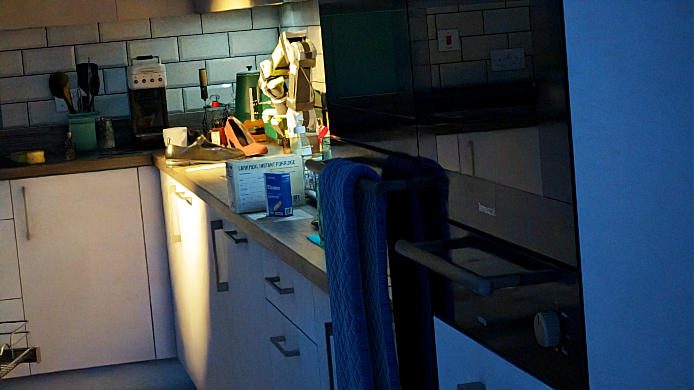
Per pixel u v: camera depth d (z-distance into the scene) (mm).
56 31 6359
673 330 1413
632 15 1429
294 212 3755
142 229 5907
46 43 6360
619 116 1484
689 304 1374
